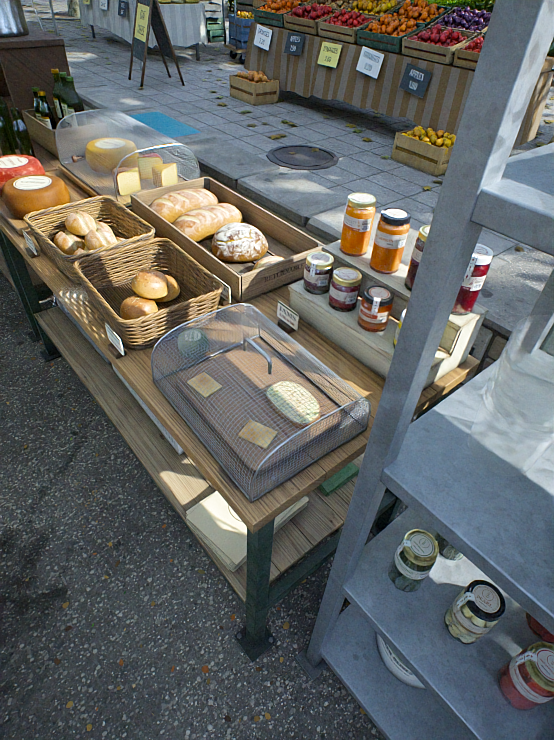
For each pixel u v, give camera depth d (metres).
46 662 1.290
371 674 1.165
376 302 0.978
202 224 1.403
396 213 1.006
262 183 2.629
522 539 0.588
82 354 1.852
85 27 9.784
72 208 1.539
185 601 1.425
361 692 1.136
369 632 1.237
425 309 0.478
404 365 0.534
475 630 0.805
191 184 1.613
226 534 1.269
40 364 2.172
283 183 2.643
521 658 0.748
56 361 2.192
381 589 0.928
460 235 0.413
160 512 1.642
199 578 1.478
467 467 0.666
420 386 0.562
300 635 1.370
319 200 2.490
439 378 1.034
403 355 0.529
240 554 1.230
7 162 1.583
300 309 1.165
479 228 0.426
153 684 1.263
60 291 1.223
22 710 1.208
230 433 0.866
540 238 0.366
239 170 2.761
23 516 1.607
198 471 1.471
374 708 1.113
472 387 0.791
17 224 1.438
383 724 1.091
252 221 1.527
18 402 1.991
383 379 1.030
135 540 1.561
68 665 1.287
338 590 0.943
